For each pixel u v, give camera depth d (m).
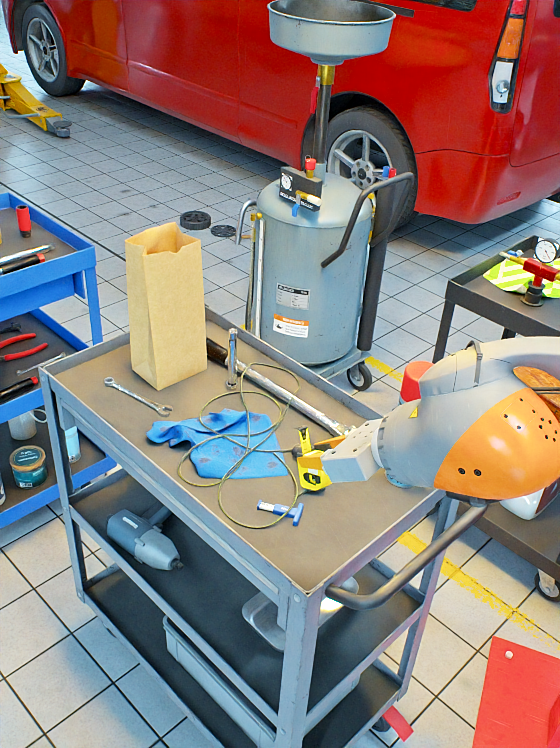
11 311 1.836
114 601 1.912
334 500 1.284
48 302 1.903
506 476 0.735
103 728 1.782
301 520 1.242
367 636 1.503
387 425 0.856
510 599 2.163
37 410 2.513
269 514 1.249
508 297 1.966
